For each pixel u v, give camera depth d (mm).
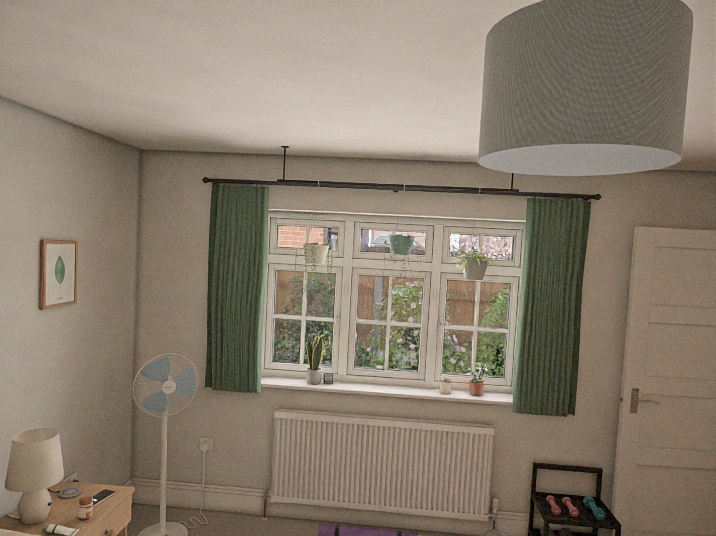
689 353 2985
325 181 2947
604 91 668
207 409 3396
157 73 1734
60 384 2658
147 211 3357
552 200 3056
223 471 3410
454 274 3390
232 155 3291
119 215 3130
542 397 3126
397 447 3212
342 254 3443
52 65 1707
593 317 3163
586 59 672
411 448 3204
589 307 3162
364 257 3432
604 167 849
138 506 3414
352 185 3162
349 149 2951
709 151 2508
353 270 3443
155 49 1509
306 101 1986
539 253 3078
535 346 3104
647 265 2955
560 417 3212
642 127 672
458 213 3196
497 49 769
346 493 3253
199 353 3380
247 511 3392
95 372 2969
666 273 2966
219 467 3411
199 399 3397
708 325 2972
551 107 693
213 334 3259
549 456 3230
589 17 669
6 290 2251
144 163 3341
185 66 1648
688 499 3033
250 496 3385
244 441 3387
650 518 3049
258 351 3253
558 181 3137
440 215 3205
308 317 3493
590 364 3180
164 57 1574
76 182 2696
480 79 1626
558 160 807
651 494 3041
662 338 2988
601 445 3201
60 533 2119
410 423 3196
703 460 3002
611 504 3215
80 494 2461
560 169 891
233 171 3297
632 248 3123
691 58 1370
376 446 3223
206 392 3390
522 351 3122
